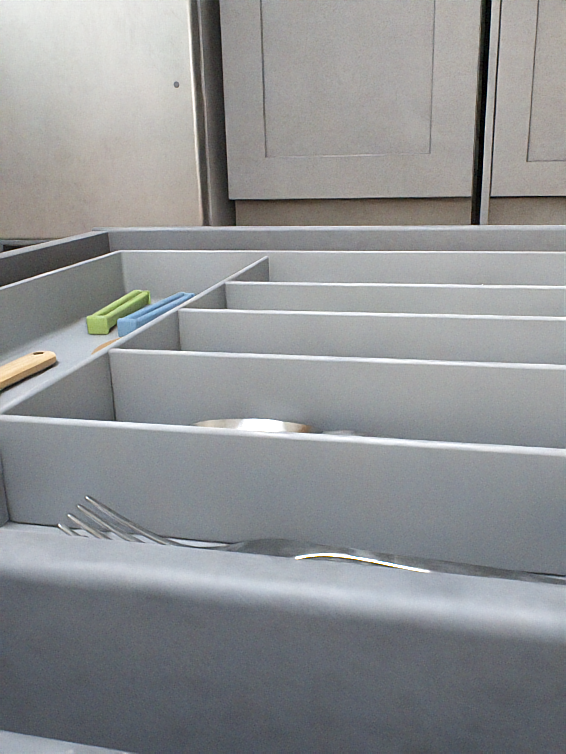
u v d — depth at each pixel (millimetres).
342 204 1849
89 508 258
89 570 121
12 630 127
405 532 233
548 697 107
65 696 129
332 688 115
